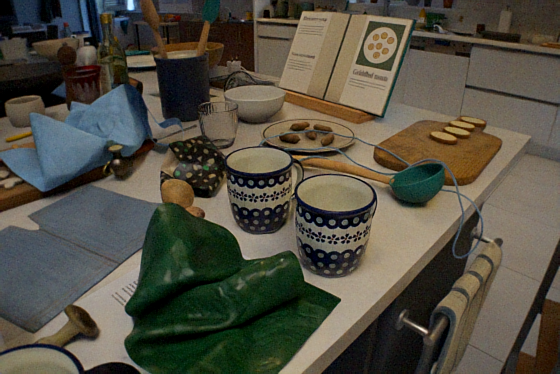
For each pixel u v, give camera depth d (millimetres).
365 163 713
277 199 481
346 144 751
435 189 539
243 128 886
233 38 5480
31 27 7514
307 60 1084
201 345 338
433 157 696
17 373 225
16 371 224
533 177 2739
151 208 549
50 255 452
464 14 3628
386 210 563
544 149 3059
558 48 2706
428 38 3406
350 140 775
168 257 367
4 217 534
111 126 678
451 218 542
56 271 425
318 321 369
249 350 335
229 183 485
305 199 449
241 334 344
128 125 682
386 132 867
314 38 1073
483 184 638
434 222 533
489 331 1462
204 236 420
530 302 1596
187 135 846
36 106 914
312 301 394
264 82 1283
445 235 520
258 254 470
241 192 473
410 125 861
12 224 517
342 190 458
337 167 631
